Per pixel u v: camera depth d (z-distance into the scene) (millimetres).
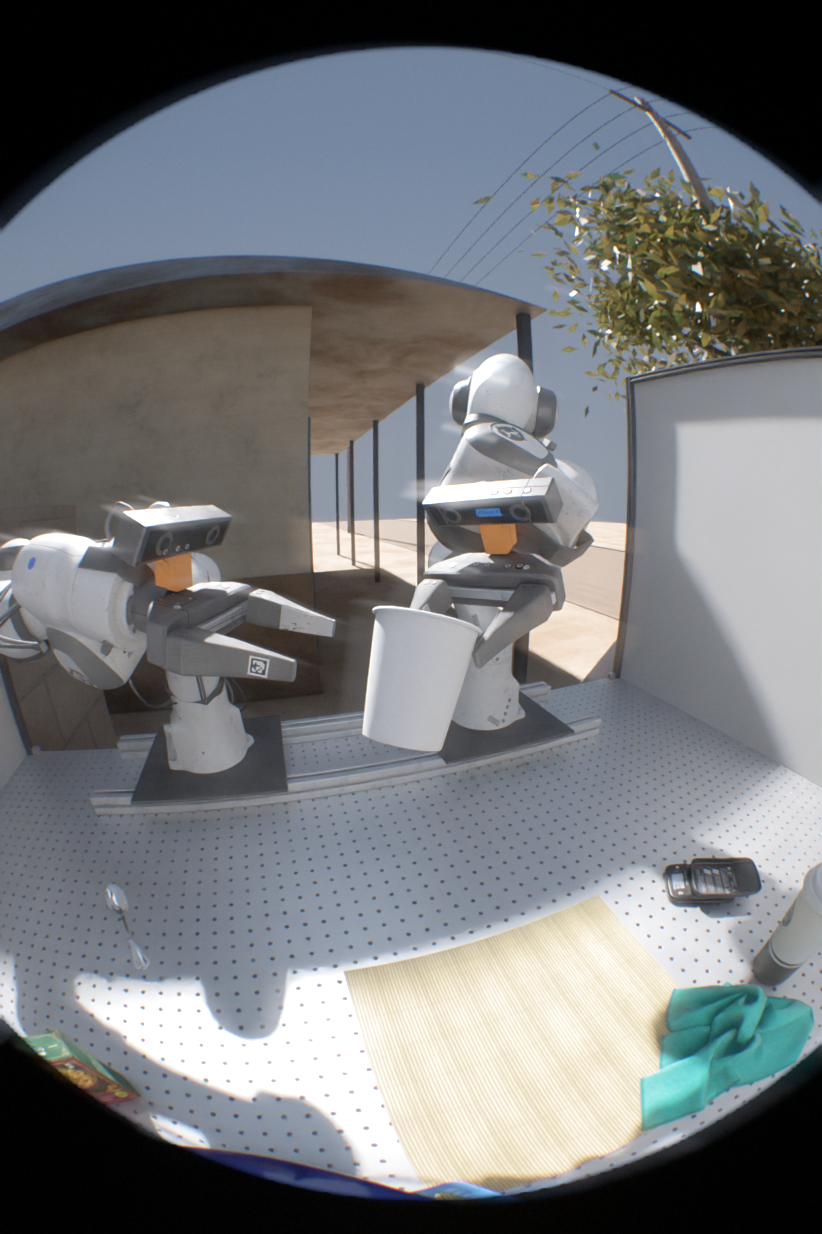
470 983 370
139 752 785
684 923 404
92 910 384
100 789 604
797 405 566
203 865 530
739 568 806
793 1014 176
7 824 474
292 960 393
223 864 540
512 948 416
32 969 232
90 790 646
